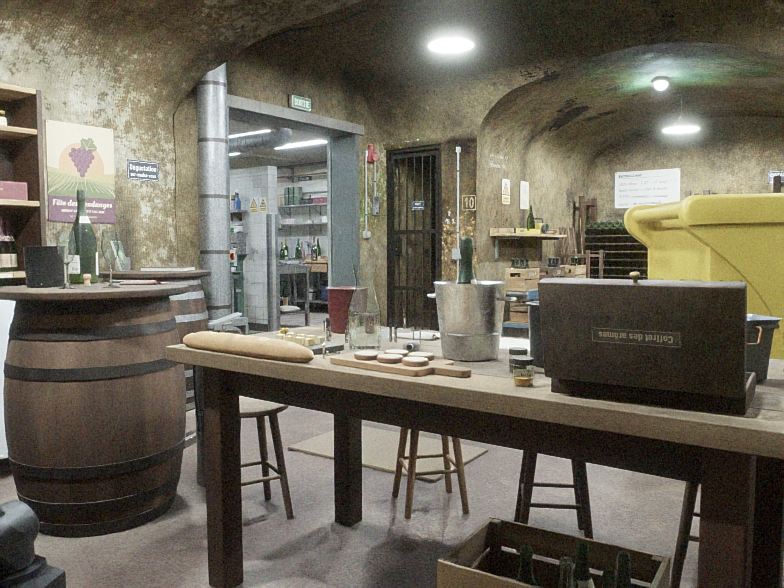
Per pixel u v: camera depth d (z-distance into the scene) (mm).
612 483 2964
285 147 10837
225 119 5000
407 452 3380
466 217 6475
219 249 4997
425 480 3011
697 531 2453
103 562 2225
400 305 7328
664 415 1171
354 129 6538
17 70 3981
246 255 8220
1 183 3695
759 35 4604
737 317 1102
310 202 11373
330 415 4202
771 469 1652
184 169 4997
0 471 3141
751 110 7332
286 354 1732
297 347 1726
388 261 7074
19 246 3991
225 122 5000
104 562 2225
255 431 3838
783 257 3000
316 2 4503
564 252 7912
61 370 2321
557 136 7482
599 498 2787
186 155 5005
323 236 11539
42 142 3806
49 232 4196
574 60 5374
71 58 4174
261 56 5588
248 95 5478
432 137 6599
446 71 5997
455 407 1424
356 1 4565
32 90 3752
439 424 1553
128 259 4651
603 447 1322
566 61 5409
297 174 11831
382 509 2682
